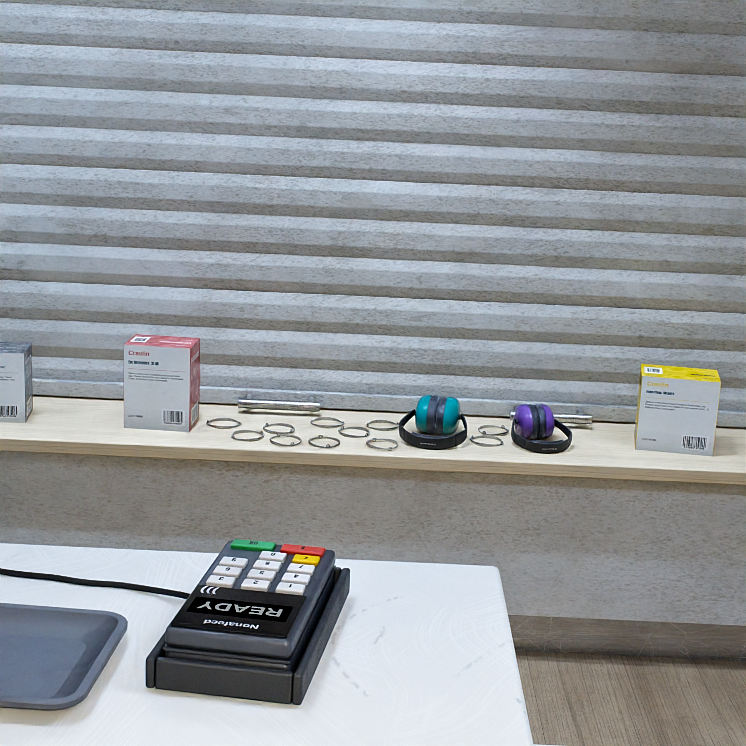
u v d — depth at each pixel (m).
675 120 2.925
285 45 2.904
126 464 2.802
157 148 2.953
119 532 2.840
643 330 3.019
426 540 2.834
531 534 2.828
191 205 2.976
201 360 3.055
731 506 2.806
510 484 2.801
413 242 2.986
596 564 2.842
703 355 3.034
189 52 2.907
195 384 2.882
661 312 3.014
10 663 0.841
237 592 0.864
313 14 2.891
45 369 3.061
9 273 3.019
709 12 2.873
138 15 2.895
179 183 2.962
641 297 3.009
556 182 2.961
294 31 2.896
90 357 3.058
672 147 2.938
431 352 3.038
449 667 0.867
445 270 3.002
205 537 2.840
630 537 2.826
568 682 2.804
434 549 2.839
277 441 2.816
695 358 3.034
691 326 3.015
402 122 2.931
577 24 2.888
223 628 0.813
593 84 2.905
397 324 3.023
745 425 3.051
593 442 2.907
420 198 2.962
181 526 2.835
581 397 3.059
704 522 2.815
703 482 2.762
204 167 2.965
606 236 2.980
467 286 3.009
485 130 2.933
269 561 0.914
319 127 2.937
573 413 3.050
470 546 2.836
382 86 2.913
